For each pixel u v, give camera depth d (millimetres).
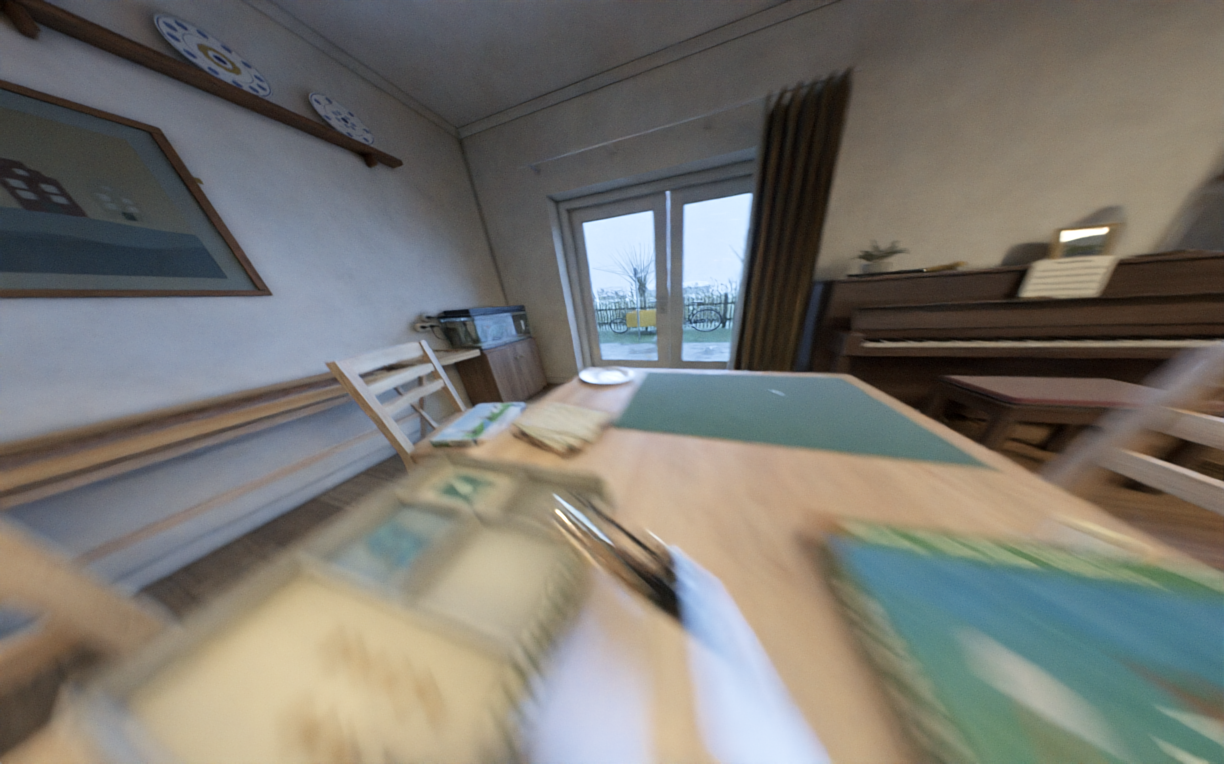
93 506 781
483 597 231
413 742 156
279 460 1131
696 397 681
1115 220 1183
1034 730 128
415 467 939
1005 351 1083
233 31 982
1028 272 1134
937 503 316
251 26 1020
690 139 1510
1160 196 1120
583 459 452
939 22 1096
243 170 1015
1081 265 1065
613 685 77
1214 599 173
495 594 233
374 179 1422
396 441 884
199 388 942
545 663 192
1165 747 122
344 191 1304
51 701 603
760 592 236
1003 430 983
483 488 357
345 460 1347
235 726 167
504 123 1770
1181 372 390
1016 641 160
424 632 209
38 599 271
